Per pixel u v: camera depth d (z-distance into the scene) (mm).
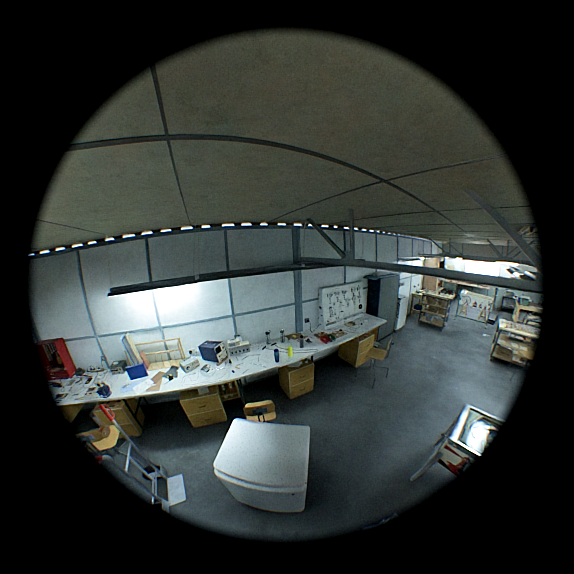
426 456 1185
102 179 490
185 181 829
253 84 270
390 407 2160
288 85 281
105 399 1276
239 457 962
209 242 2450
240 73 230
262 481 772
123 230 1576
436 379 2428
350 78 243
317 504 976
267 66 218
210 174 813
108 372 1742
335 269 3623
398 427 1749
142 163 508
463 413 947
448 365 2675
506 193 590
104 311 1793
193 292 2453
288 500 788
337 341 2931
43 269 1199
